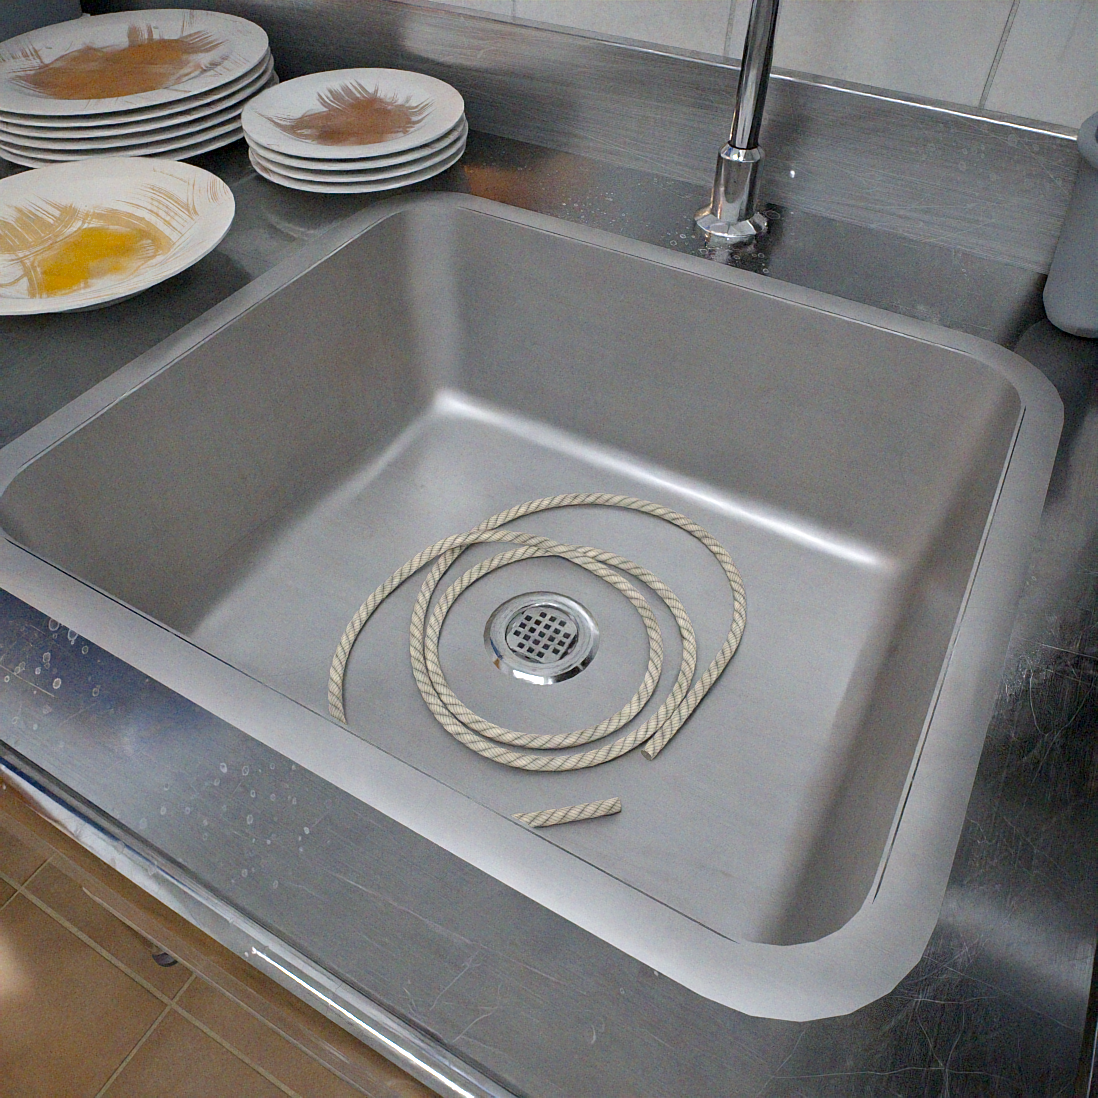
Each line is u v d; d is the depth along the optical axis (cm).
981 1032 30.6
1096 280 55.7
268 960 31.4
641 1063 29.9
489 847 35.1
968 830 35.8
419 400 84.4
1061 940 32.8
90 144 71.7
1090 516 48.3
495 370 81.7
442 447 82.3
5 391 55.3
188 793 36.7
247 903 33.6
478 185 75.3
